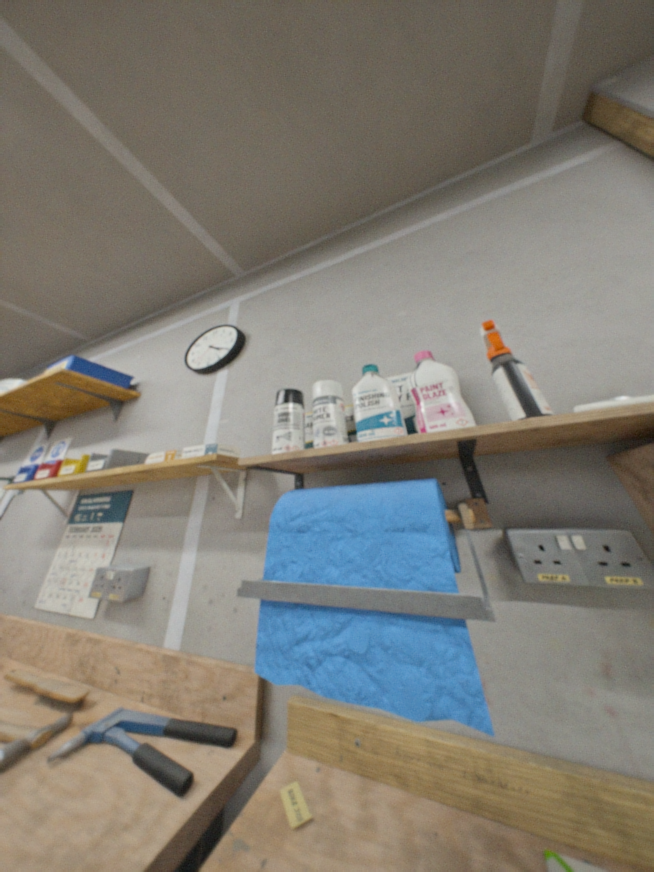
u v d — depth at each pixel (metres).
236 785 0.378
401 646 0.260
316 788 0.345
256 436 0.738
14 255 1.102
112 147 0.793
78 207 0.943
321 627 0.296
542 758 0.313
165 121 0.746
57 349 1.726
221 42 0.625
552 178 0.726
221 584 0.582
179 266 1.187
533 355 0.534
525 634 0.368
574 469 0.427
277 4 0.581
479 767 0.321
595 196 0.644
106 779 0.371
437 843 0.284
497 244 0.700
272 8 0.586
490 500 0.454
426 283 0.739
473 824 0.299
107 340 1.554
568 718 0.323
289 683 0.285
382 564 0.306
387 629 0.271
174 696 0.498
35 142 0.775
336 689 0.263
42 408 1.170
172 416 0.944
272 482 0.648
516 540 0.381
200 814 0.331
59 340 1.640
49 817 0.327
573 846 0.275
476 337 0.603
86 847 0.295
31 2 0.565
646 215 0.571
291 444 0.495
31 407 1.154
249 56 0.646
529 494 0.436
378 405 0.458
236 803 0.410
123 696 0.538
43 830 0.313
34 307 1.376
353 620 0.286
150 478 0.759
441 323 0.659
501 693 0.353
